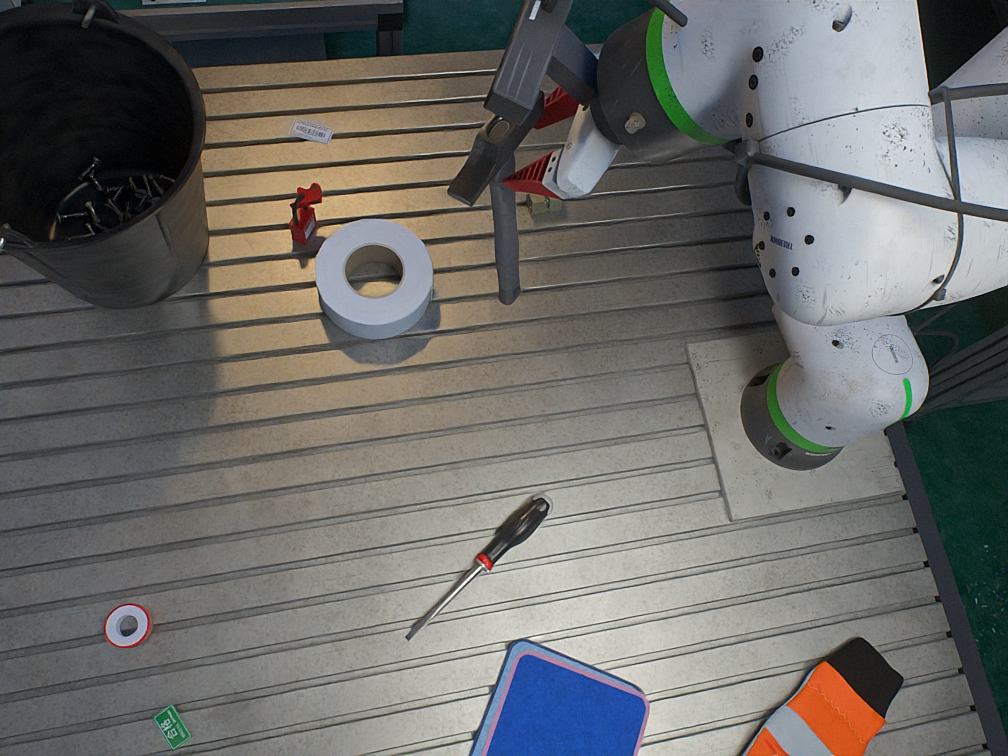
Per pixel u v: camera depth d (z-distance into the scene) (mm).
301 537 1046
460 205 1226
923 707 1081
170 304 1119
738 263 1257
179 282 1105
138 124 1084
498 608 1062
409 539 1063
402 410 1115
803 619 1097
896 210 446
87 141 1100
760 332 1225
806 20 447
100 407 1069
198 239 1073
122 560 1009
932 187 454
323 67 1270
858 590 1120
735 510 1120
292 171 1207
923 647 1107
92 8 928
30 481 1024
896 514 1162
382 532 1061
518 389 1159
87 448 1057
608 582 1079
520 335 1173
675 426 1160
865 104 443
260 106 1234
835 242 453
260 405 1092
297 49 1870
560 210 1246
